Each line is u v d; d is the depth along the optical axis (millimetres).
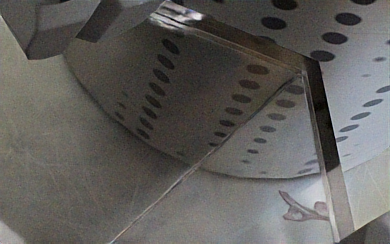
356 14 150
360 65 168
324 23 155
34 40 99
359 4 148
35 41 100
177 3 166
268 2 153
